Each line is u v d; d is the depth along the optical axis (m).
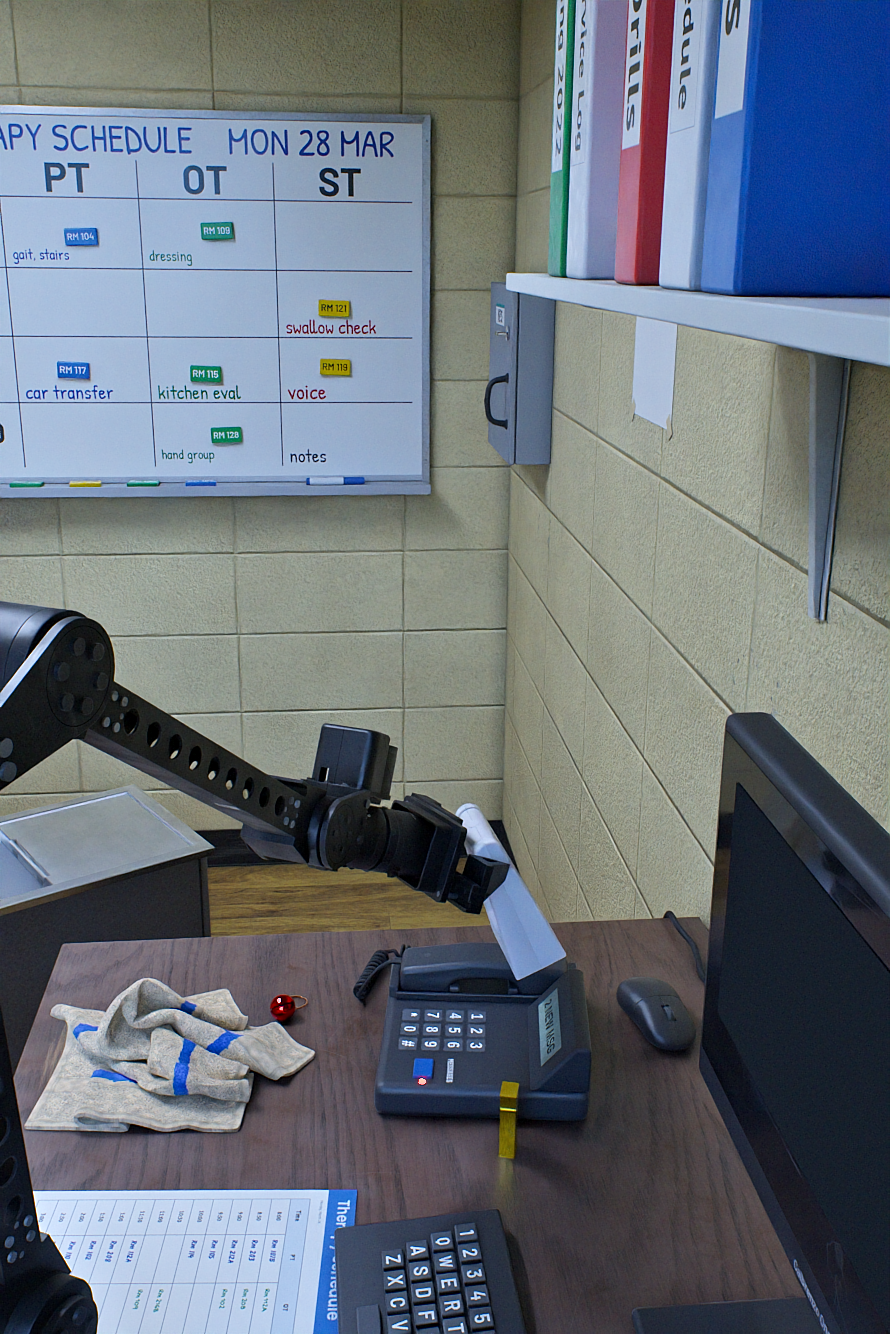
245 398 2.959
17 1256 0.727
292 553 3.095
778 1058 0.893
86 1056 1.275
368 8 2.753
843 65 0.577
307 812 1.006
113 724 0.749
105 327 2.882
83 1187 1.106
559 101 1.020
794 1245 0.876
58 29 2.707
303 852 1.008
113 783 3.229
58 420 2.933
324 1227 1.061
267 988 1.404
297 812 0.990
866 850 0.769
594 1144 1.164
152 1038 1.243
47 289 2.846
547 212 2.519
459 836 1.121
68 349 2.889
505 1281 0.981
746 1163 0.973
